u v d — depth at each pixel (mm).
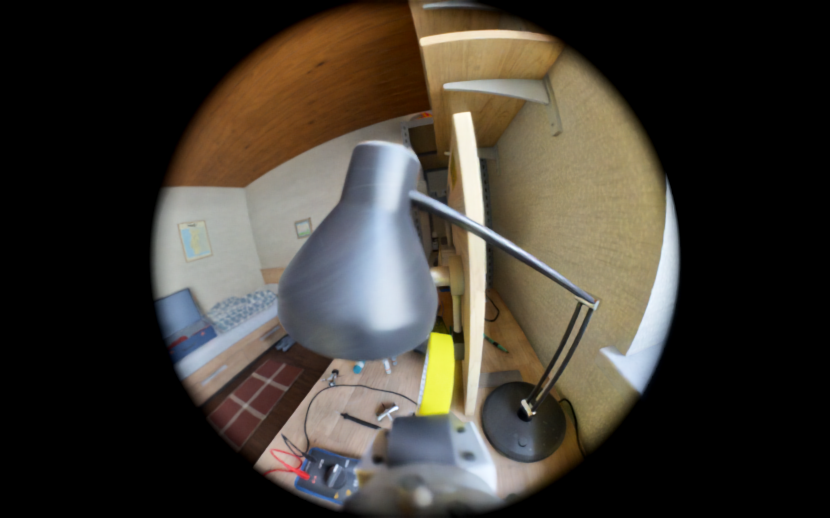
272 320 1645
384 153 88
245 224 2194
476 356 205
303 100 910
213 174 1299
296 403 933
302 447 189
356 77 836
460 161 147
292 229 2103
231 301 1649
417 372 384
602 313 173
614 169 128
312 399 302
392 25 470
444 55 161
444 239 627
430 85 232
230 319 1263
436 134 441
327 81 801
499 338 452
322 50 538
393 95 1115
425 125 729
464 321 277
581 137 168
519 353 377
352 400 310
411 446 54
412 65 800
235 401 799
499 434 192
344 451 195
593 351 180
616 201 138
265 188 2020
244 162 1419
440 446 52
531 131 301
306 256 85
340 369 407
